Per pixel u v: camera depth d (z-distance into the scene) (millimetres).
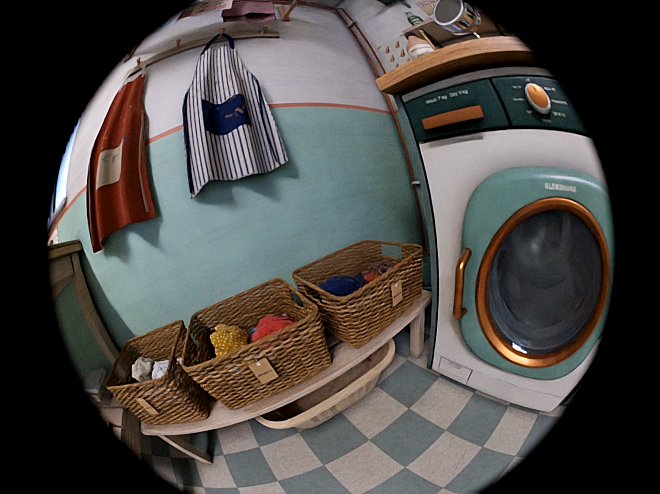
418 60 191
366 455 296
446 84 206
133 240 375
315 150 684
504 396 250
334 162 733
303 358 365
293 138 631
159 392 182
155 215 418
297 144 643
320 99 655
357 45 692
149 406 153
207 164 423
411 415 397
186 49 238
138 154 309
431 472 157
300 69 575
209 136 417
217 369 266
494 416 226
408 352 676
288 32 470
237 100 424
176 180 442
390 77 264
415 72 216
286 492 159
